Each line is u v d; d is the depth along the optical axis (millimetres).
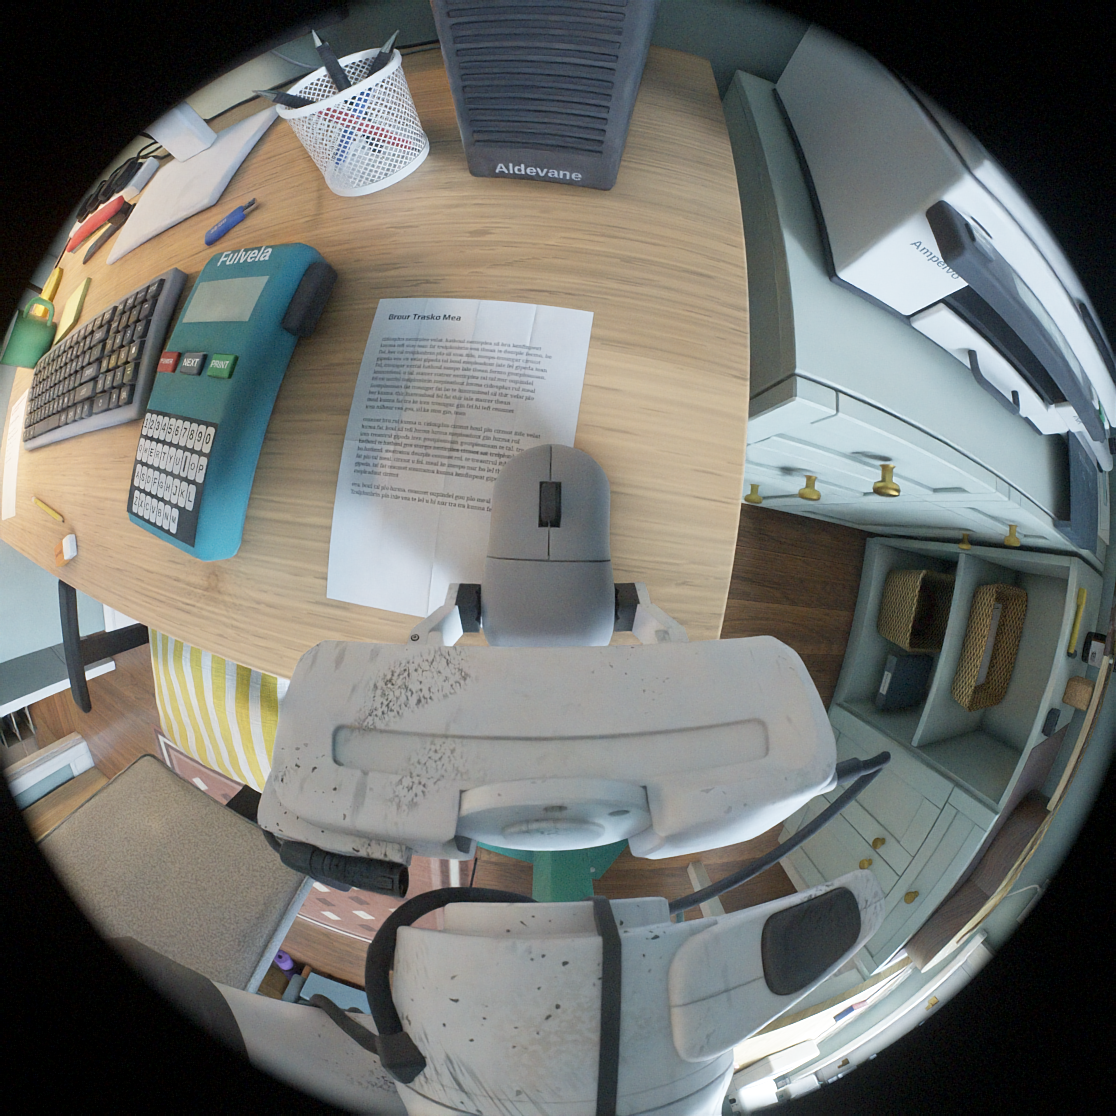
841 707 884
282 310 161
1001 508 266
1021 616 503
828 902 55
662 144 181
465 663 138
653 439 202
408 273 191
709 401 201
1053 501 232
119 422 184
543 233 190
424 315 194
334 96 85
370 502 202
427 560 206
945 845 376
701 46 164
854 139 115
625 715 122
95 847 168
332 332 193
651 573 209
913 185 89
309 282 159
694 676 134
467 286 193
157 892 197
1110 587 231
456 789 100
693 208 188
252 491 200
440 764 109
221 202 173
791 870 944
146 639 481
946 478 261
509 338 196
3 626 276
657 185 186
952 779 446
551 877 661
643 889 1056
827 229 192
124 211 141
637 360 199
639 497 205
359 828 88
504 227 189
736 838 108
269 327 159
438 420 199
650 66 167
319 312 174
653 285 194
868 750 726
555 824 95
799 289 213
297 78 145
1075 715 277
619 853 1021
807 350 218
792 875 926
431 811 94
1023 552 384
